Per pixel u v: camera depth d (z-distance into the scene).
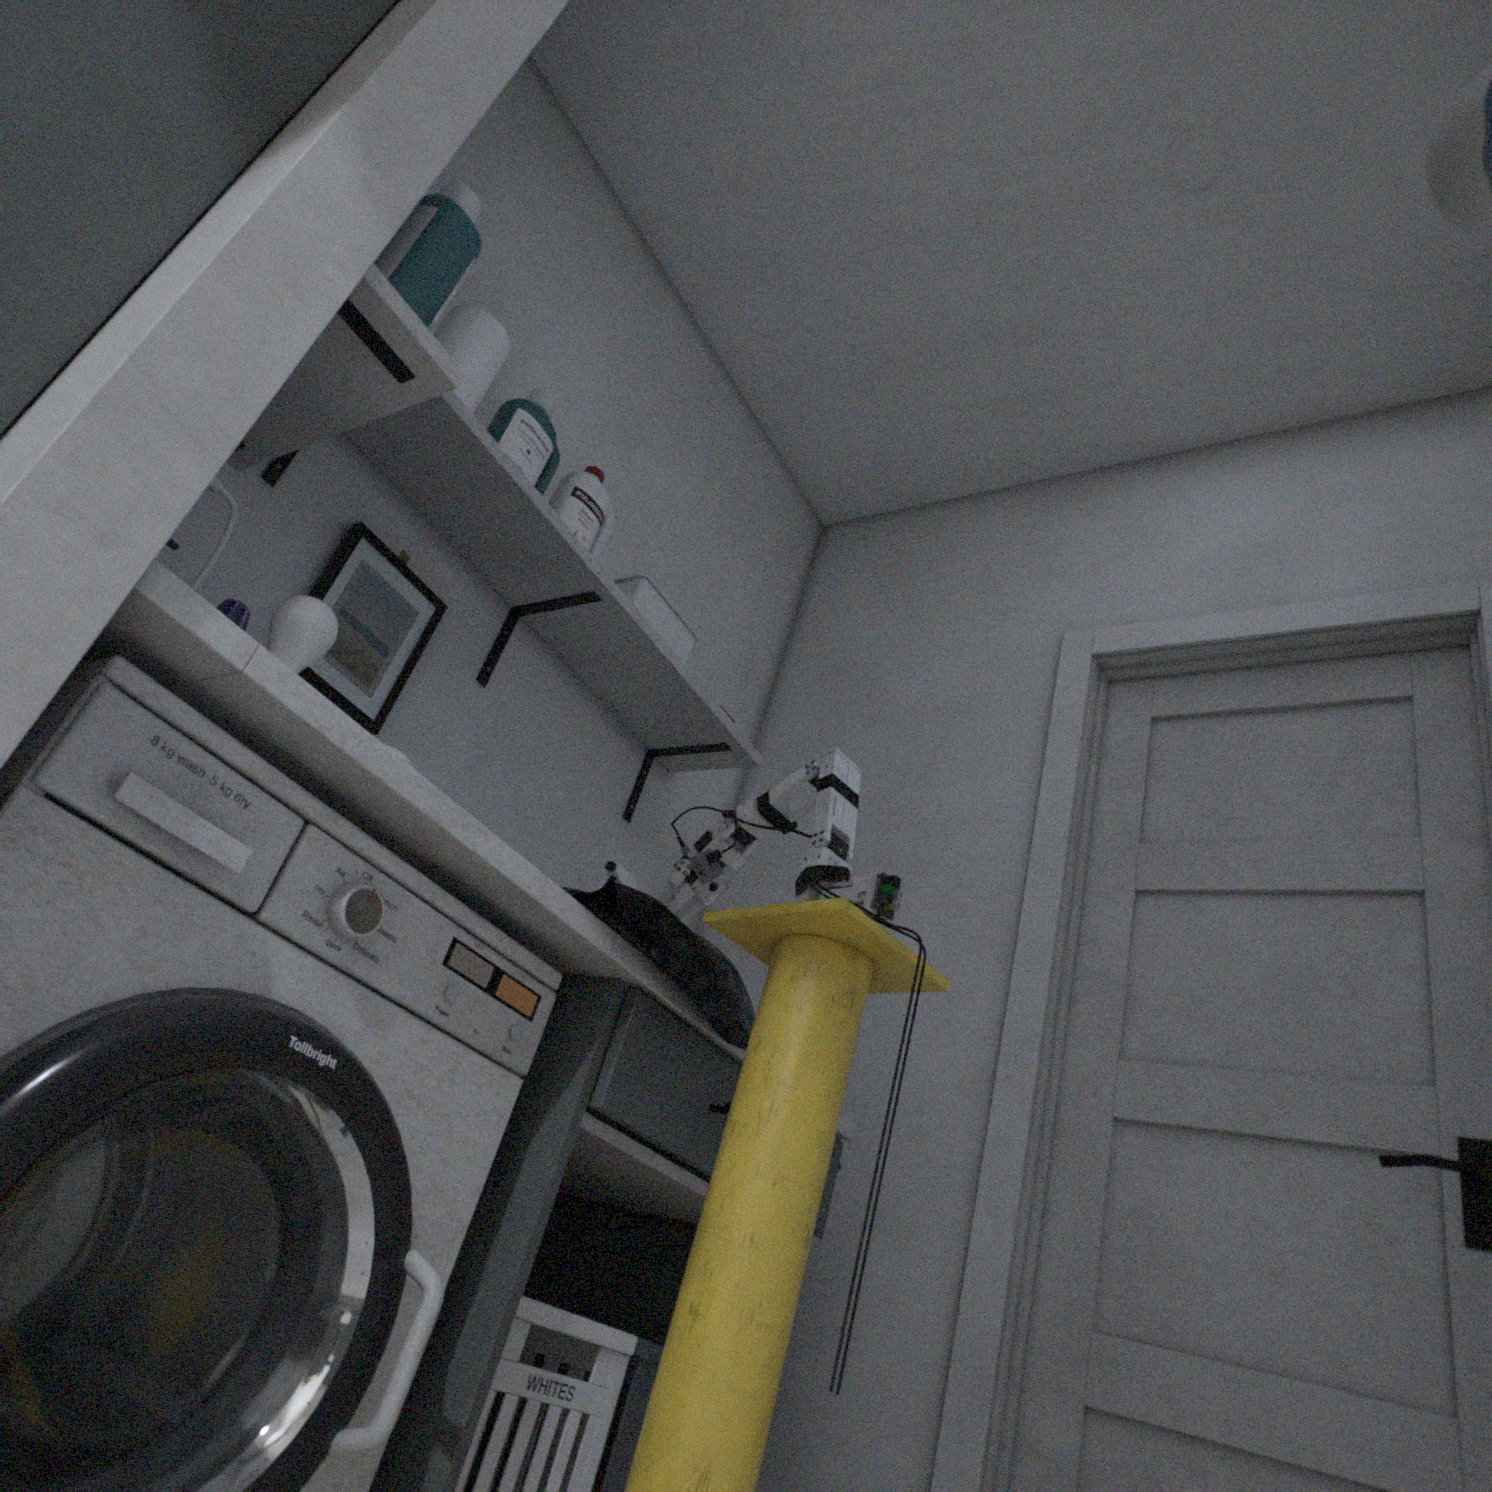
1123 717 2.240
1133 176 2.028
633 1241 1.728
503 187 2.066
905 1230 1.788
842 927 1.076
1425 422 2.201
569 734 2.118
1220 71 1.845
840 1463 1.631
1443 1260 1.469
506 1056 1.155
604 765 2.198
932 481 2.805
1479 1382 1.370
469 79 1.104
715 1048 1.399
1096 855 2.086
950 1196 1.783
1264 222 2.031
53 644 0.735
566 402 2.177
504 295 2.049
